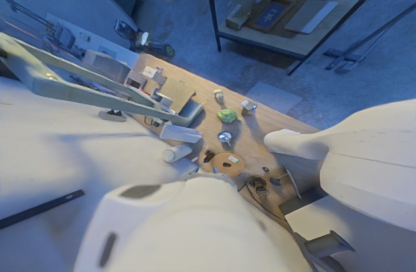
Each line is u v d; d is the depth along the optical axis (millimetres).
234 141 520
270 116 452
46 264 137
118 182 285
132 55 705
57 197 199
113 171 307
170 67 608
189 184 73
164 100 372
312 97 1056
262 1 917
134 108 242
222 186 72
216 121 542
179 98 493
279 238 405
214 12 899
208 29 1353
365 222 253
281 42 900
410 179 99
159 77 537
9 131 262
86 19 1271
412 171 99
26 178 201
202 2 1344
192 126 597
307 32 824
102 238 52
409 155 100
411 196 98
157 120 617
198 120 579
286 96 1132
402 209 102
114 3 1325
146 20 1688
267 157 474
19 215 158
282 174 460
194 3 1382
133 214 52
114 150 385
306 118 1091
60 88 135
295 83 1093
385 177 110
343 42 940
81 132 383
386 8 836
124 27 1195
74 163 271
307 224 335
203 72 1438
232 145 526
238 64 1269
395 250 201
